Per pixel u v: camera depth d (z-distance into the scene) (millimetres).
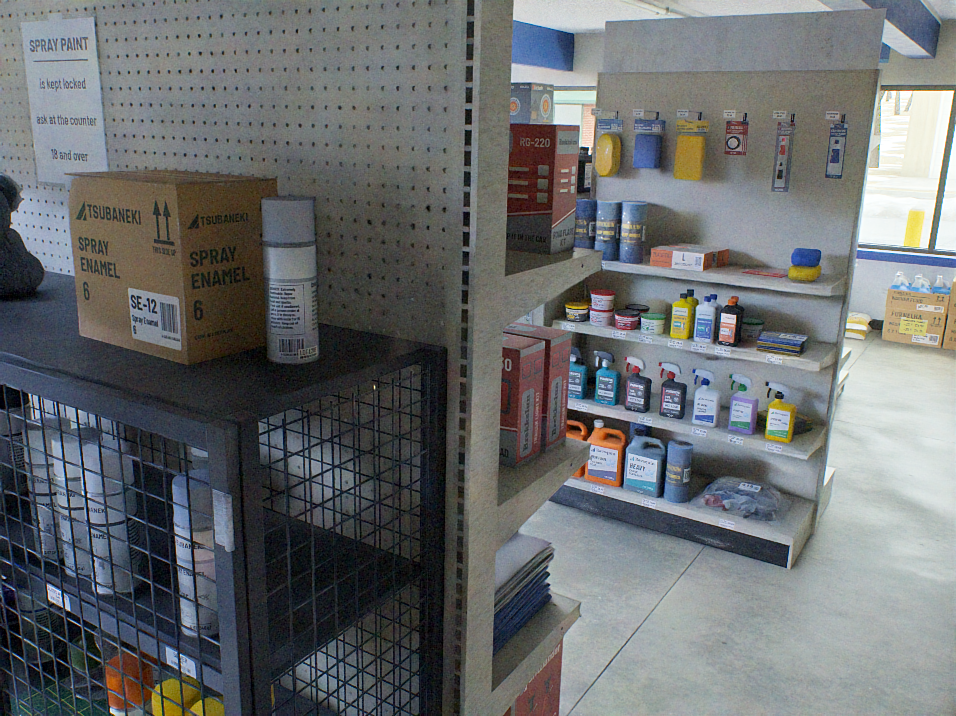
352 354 1091
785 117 3402
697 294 3994
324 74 1164
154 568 1200
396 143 1122
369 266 1192
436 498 1176
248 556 882
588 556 3672
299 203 994
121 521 1109
